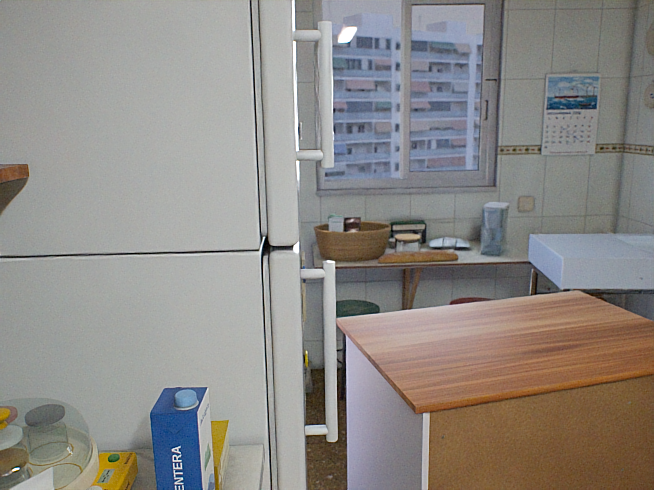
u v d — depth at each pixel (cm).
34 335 96.9
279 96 90.4
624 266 230.8
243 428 102.3
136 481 91.3
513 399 135.9
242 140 91.6
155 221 93.7
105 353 98.2
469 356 152.7
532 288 279.5
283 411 102.0
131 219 93.5
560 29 307.6
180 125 90.6
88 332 97.2
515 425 137.6
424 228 320.9
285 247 99.3
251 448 99.9
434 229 328.0
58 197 92.2
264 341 99.6
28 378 98.5
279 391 101.2
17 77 88.0
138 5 86.6
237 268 96.0
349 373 182.0
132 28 87.3
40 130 89.8
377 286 333.7
